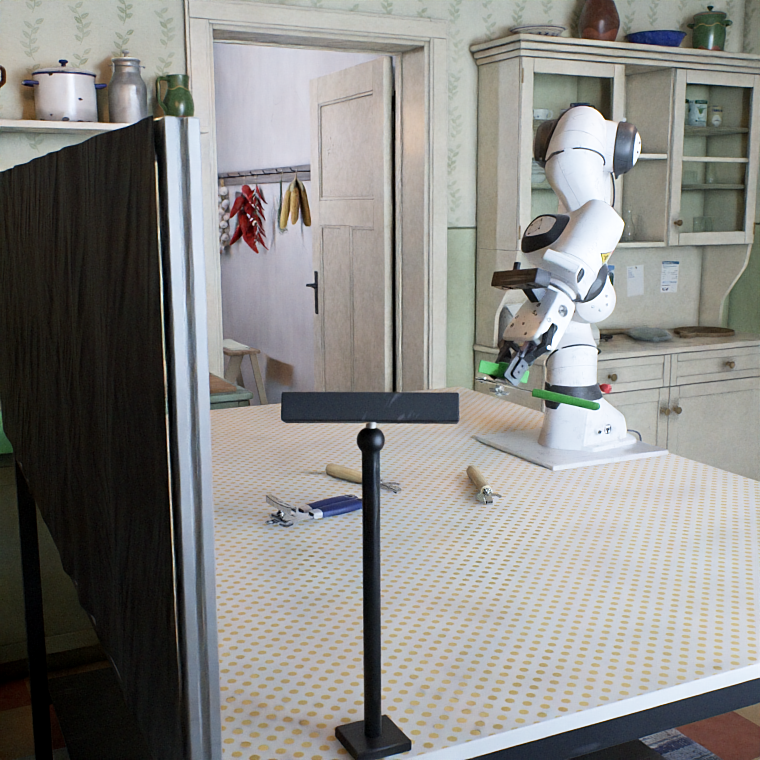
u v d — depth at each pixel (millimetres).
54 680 2584
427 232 4097
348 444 2287
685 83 4195
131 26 3437
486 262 4147
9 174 1831
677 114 4201
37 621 2517
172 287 812
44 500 1718
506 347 1662
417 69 4028
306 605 1366
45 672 2546
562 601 1375
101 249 1011
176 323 818
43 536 3016
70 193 1179
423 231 4095
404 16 3890
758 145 4441
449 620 1314
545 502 1834
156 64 3496
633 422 4107
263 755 993
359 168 4541
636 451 2164
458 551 1576
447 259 4162
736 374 4331
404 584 1440
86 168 1085
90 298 1147
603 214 1679
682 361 4181
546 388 2213
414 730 1039
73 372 1295
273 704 1095
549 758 1081
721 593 1401
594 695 1111
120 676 1158
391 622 1309
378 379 4500
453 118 4073
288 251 5825
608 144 2001
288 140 5684
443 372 4214
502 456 2171
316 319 5140
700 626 1292
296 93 5525
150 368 886
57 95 3166
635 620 1311
